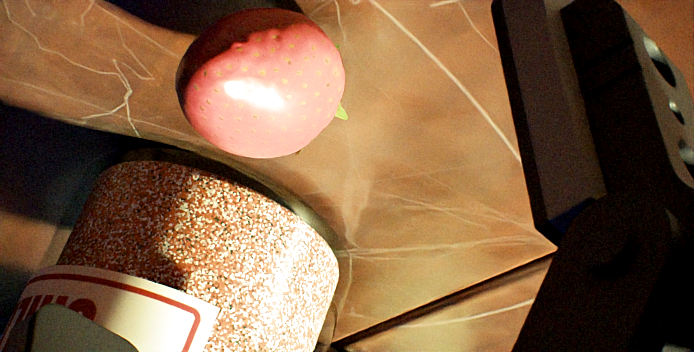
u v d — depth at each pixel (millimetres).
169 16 193
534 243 221
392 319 285
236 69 160
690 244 106
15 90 236
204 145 230
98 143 245
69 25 206
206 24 191
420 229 231
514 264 232
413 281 255
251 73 161
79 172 262
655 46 134
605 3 132
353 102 198
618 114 122
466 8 165
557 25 133
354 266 258
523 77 129
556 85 125
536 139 123
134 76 215
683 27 154
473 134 194
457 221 223
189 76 160
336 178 224
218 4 185
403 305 268
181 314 215
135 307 214
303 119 168
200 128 169
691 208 110
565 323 107
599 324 104
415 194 219
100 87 223
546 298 110
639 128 119
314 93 167
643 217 107
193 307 216
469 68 178
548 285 110
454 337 275
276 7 181
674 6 151
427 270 247
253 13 169
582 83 128
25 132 253
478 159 201
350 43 183
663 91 126
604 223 107
